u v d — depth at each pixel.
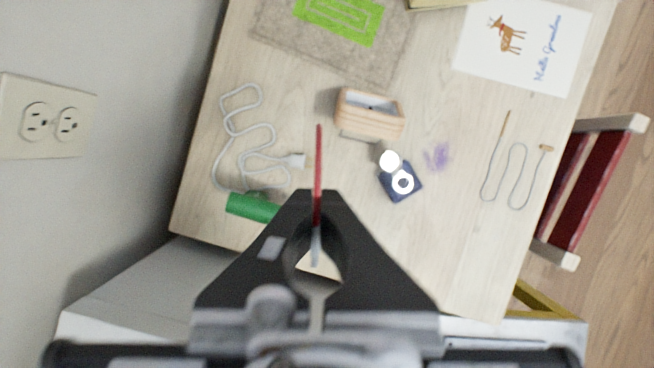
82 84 0.355
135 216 0.560
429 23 0.572
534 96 0.583
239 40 0.571
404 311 0.125
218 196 0.593
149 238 0.643
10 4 0.258
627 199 1.150
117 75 0.406
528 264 1.166
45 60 0.302
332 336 0.104
